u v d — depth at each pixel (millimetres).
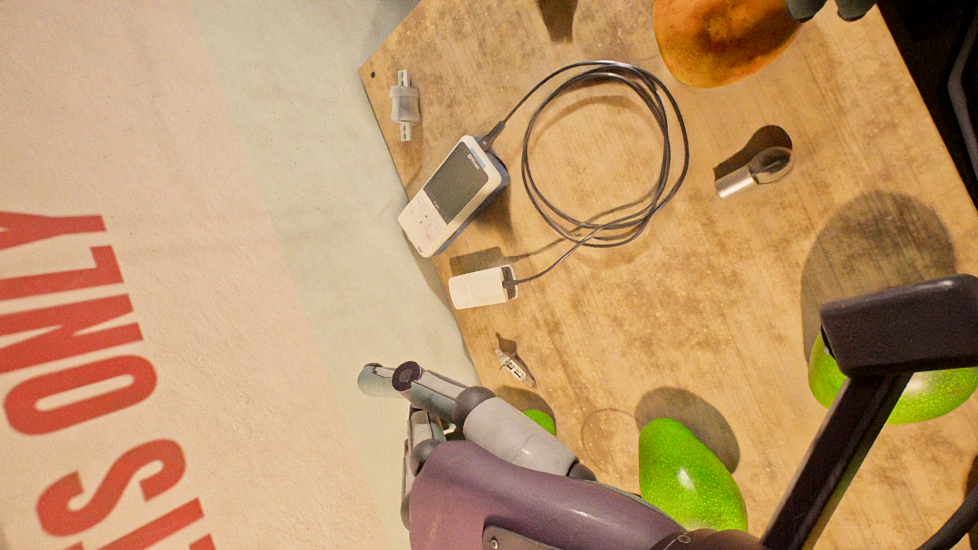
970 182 682
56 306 249
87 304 259
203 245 318
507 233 420
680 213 329
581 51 350
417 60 446
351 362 374
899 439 278
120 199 290
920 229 256
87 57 304
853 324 99
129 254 283
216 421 287
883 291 95
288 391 328
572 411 413
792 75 277
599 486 147
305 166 408
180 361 284
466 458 167
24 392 228
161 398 270
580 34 348
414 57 448
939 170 248
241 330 318
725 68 258
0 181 250
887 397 97
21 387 228
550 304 407
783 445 317
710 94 305
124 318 270
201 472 272
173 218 310
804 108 277
